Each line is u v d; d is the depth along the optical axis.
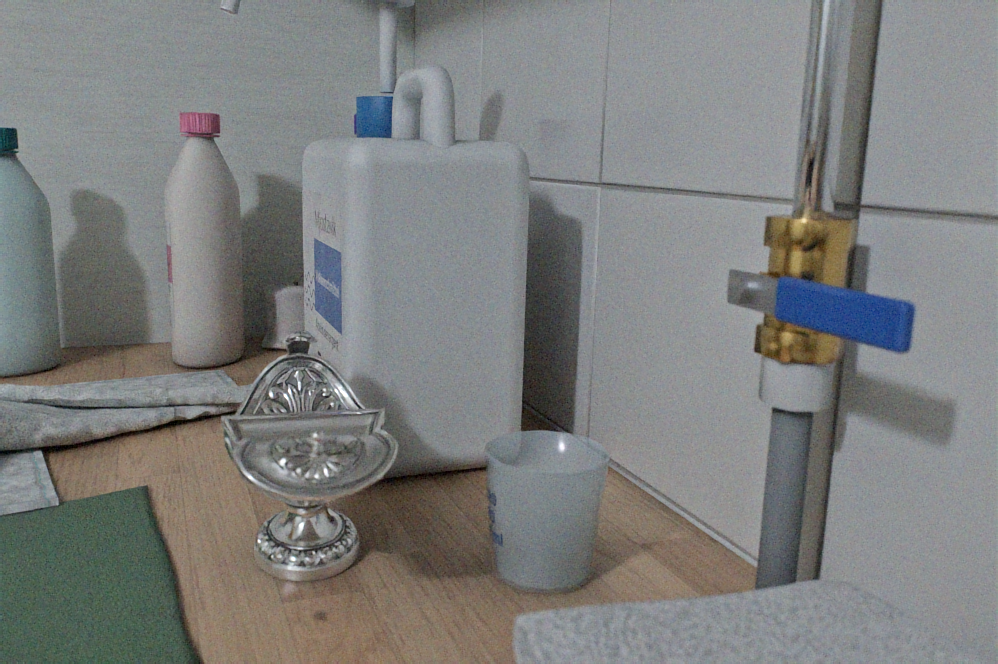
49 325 0.874
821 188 0.380
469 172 0.574
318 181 0.641
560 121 0.698
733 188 0.497
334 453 0.394
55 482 0.591
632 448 0.618
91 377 0.858
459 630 0.420
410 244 0.569
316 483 0.382
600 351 0.655
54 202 0.952
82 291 0.980
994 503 0.351
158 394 0.712
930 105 0.370
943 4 0.362
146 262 0.998
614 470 0.638
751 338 0.489
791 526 0.411
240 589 0.454
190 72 0.975
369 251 0.562
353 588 0.458
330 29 1.020
